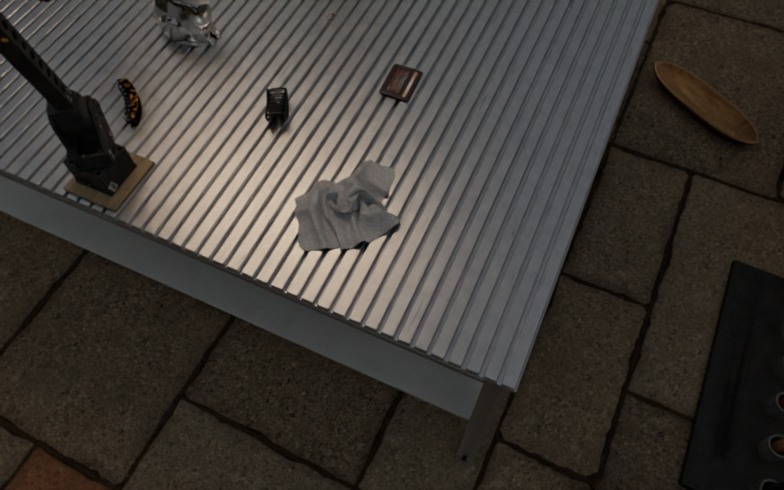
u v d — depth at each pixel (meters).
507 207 1.268
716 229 2.100
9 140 1.386
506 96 1.421
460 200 1.293
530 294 1.181
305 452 1.759
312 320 1.707
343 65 1.496
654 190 2.186
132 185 1.303
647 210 2.145
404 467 1.733
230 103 1.428
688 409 1.798
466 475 1.719
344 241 1.225
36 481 1.735
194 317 1.978
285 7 1.609
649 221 2.122
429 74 1.477
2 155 1.372
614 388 1.833
